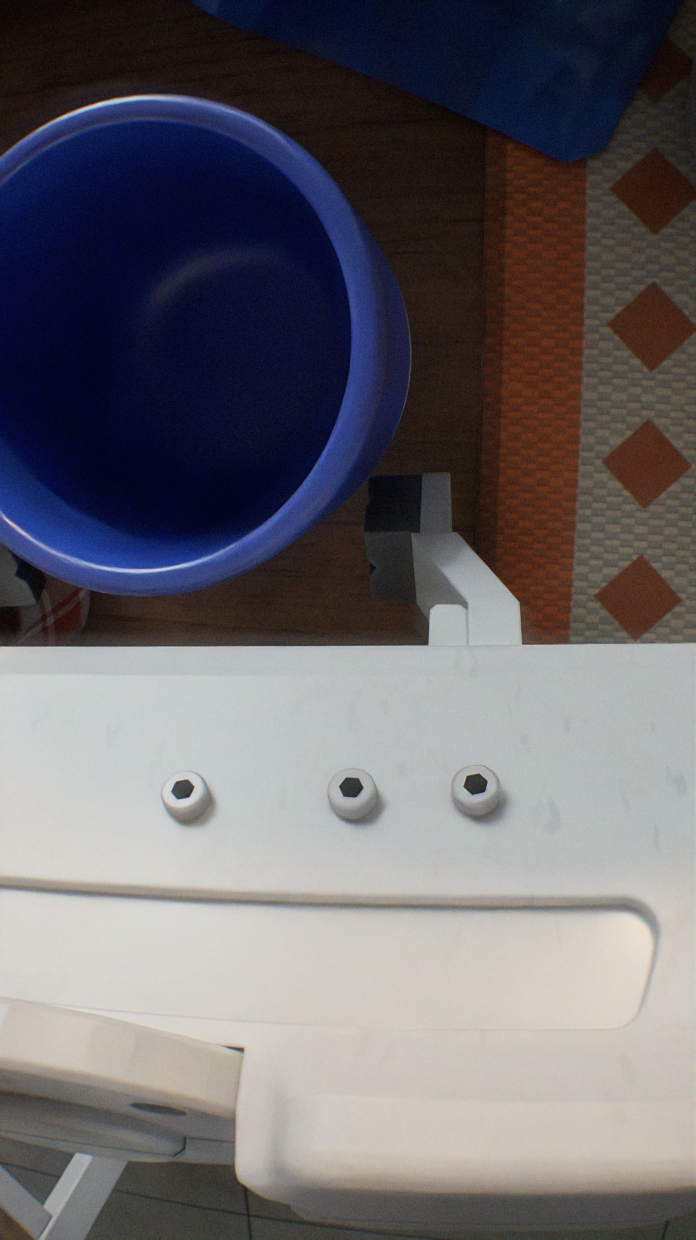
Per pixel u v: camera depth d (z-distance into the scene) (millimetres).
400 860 110
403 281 203
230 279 202
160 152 152
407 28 185
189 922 110
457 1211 89
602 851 109
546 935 105
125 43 200
